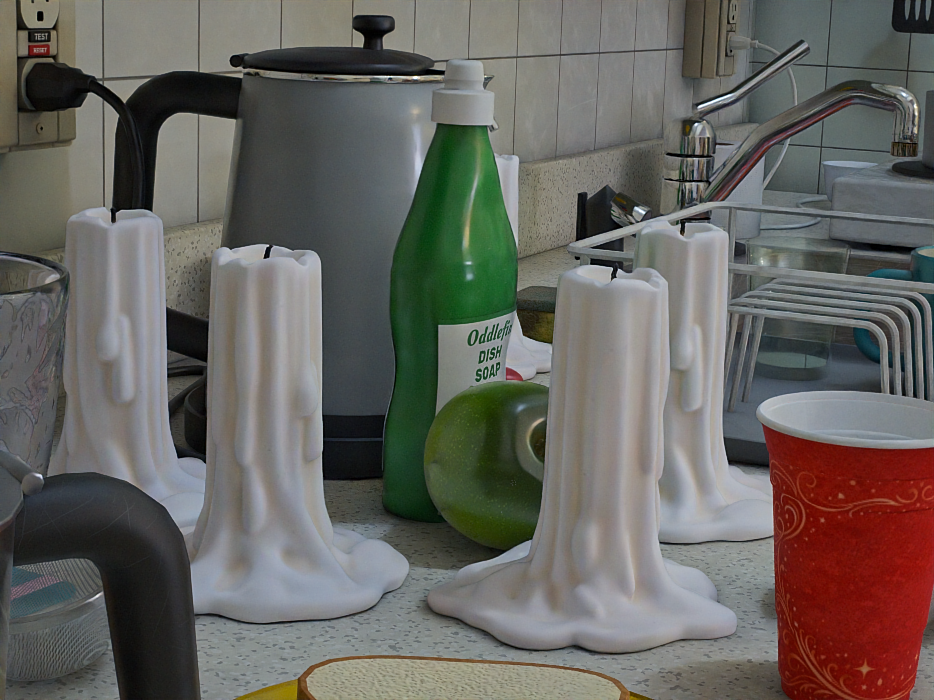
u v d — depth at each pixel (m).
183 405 1.097
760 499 0.907
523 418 0.807
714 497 0.889
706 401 0.883
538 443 0.818
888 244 1.861
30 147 1.017
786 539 0.656
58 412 1.069
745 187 1.914
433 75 0.955
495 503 0.804
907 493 0.631
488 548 0.841
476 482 0.803
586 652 0.714
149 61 1.180
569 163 1.811
